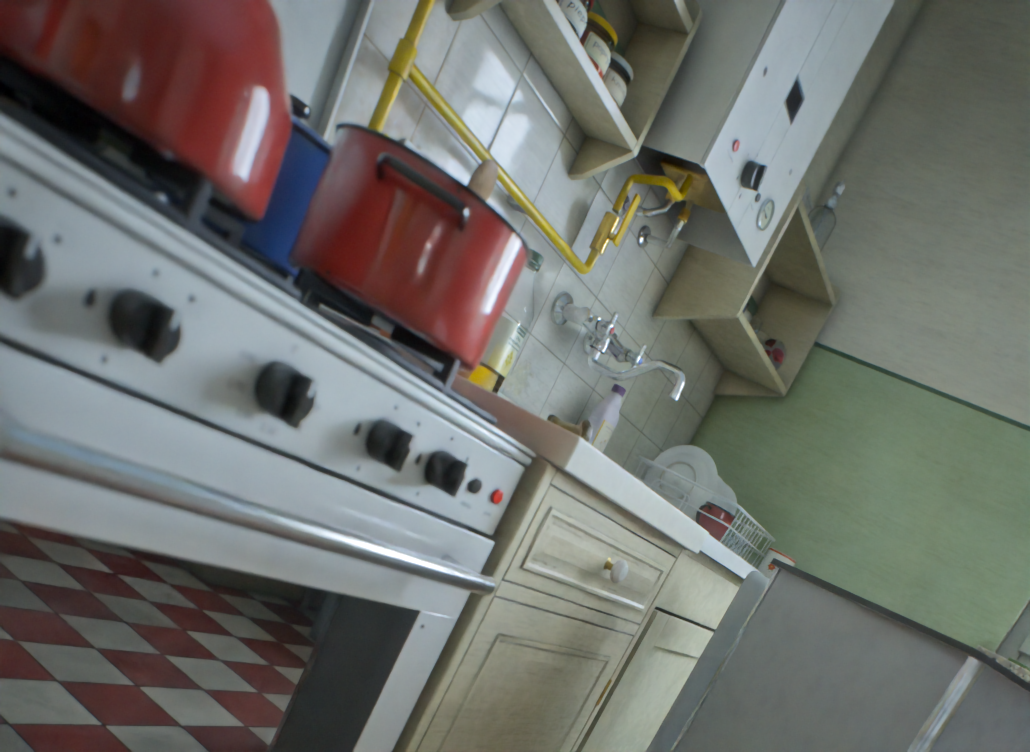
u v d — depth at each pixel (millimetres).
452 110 1204
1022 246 2075
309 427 668
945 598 2143
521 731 1226
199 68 501
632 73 1384
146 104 494
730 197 1566
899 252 2203
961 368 2133
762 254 1842
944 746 1088
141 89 489
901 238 2201
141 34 479
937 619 2151
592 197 1594
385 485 768
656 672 1573
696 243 1827
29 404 493
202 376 575
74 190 458
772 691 1301
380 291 722
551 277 1622
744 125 1482
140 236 497
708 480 2005
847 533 2253
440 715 1029
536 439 936
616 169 1605
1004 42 2098
